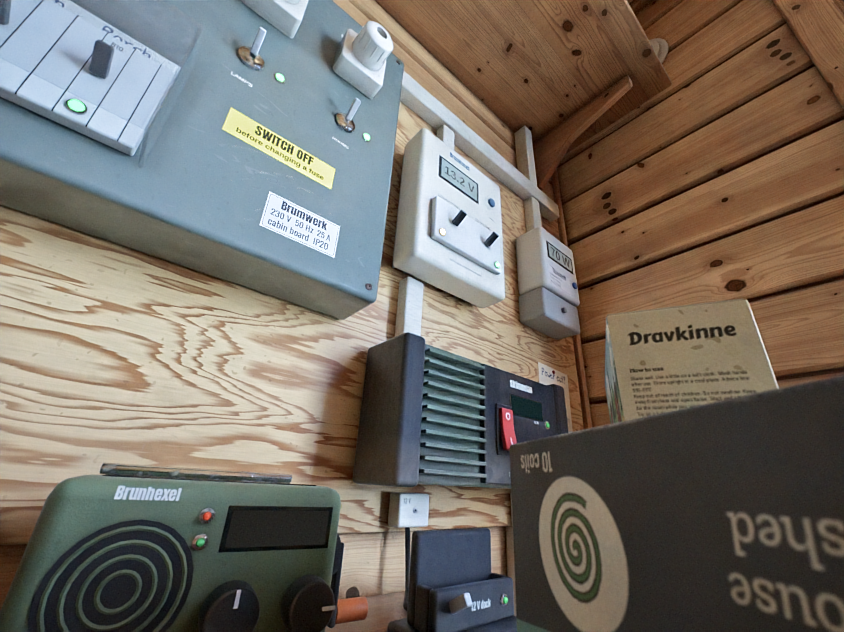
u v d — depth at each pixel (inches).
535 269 27.92
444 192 21.63
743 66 29.79
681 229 29.70
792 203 24.60
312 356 15.98
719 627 2.25
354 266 15.15
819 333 21.69
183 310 13.22
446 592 10.53
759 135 27.38
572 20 28.96
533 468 4.76
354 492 15.44
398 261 19.47
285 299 15.53
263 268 13.29
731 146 28.68
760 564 2.08
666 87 33.37
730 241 26.75
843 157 23.25
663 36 36.69
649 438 2.99
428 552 11.55
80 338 11.15
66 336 10.95
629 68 32.04
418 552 11.35
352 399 16.65
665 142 33.17
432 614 10.14
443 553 11.91
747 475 2.22
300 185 14.54
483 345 24.02
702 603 2.37
